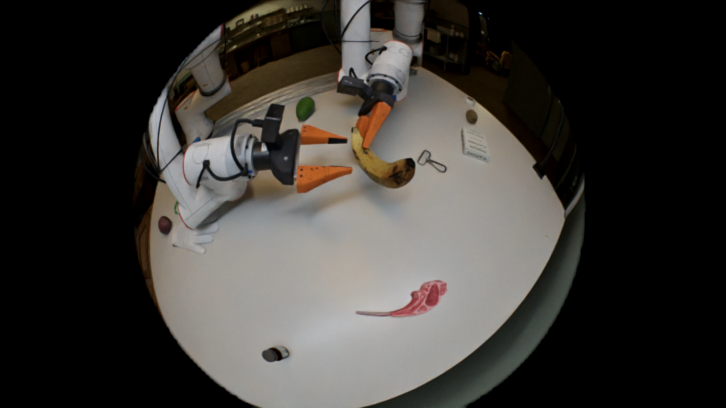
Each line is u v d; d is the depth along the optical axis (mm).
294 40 3115
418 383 225
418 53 571
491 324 268
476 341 255
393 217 402
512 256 337
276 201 432
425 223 393
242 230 397
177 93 1060
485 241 363
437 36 1975
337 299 325
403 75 352
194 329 252
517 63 1282
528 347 127
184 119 420
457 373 270
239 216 415
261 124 237
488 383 125
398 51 338
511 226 374
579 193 243
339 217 407
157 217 424
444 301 311
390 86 354
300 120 584
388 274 345
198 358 190
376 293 329
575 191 459
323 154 497
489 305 292
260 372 232
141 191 527
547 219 371
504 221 383
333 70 2488
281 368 246
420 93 662
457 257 352
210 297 311
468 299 306
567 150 1009
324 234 389
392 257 361
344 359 265
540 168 445
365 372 249
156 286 278
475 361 273
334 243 379
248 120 229
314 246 377
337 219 405
